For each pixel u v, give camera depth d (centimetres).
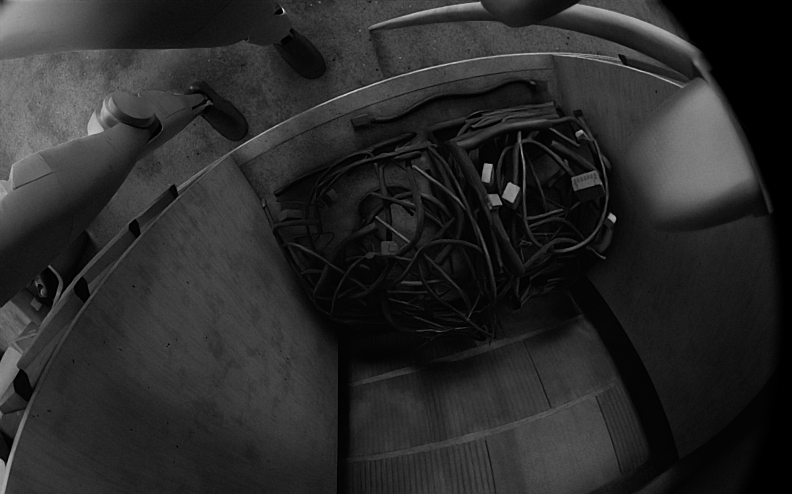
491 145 50.1
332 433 62.9
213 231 43.3
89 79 39.6
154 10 5.4
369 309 64.5
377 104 46.8
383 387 83.9
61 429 14.7
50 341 27.3
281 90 52.0
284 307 59.8
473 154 43.7
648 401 38.7
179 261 34.5
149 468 21.5
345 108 47.7
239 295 45.9
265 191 61.4
